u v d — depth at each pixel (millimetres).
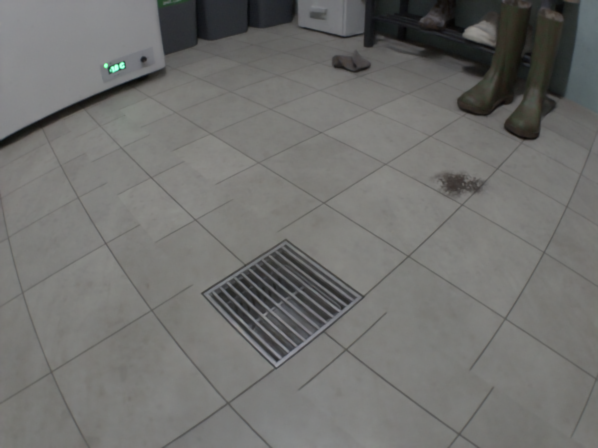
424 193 780
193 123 1031
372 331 535
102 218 728
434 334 525
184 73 1364
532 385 440
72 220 723
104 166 879
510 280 594
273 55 1488
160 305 569
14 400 405
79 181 833
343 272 623
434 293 583
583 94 1212
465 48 1543
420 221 714
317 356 506
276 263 644
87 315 544
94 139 993
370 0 1439
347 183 807
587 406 393
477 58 1524
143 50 1214
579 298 548
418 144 933
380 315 556
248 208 747
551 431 378
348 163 864
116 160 898
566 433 369
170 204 760
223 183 811
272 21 1889
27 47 898
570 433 368
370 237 684
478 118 1064
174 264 636
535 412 406
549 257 629
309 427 425
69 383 447
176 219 724
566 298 552
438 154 898
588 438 353
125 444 389
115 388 452
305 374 484
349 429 421
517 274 603
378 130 985
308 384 473
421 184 804
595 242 652
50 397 423
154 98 1190
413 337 523
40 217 731
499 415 413
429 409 434
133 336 521
